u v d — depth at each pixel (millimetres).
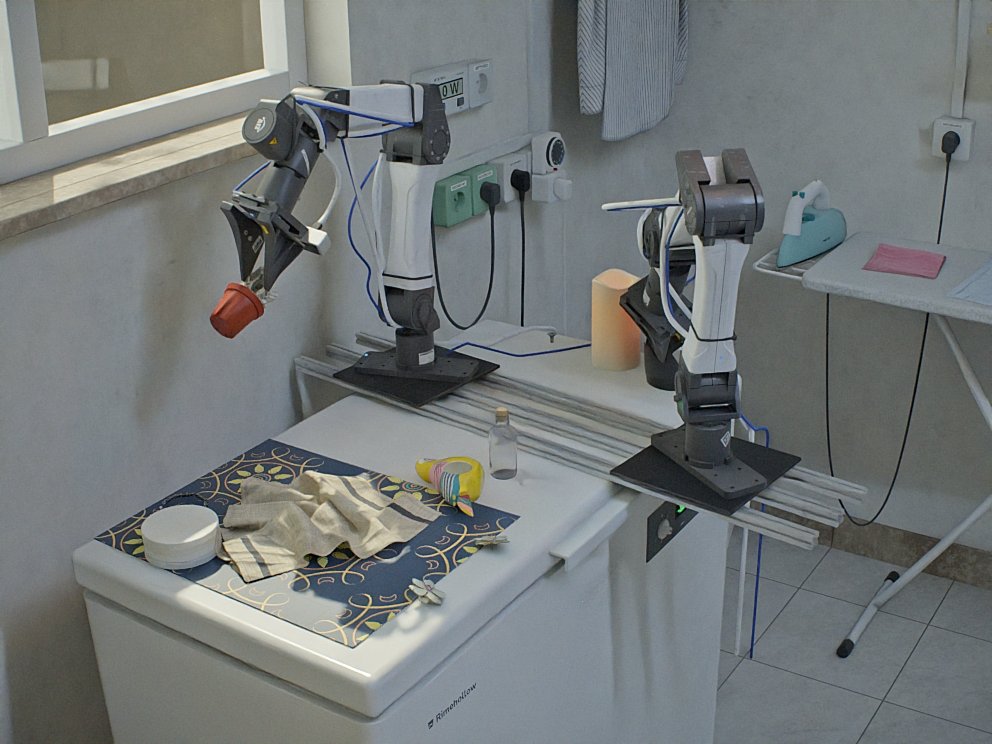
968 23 2647
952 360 2946
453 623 1540
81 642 1950
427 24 2380
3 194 1734
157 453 2018
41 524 1841
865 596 3074
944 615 2983
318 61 2259
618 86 2736
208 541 1645
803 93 2930
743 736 2615
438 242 2553
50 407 1816
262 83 2190
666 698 2195
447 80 2391
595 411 2012
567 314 3048
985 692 2704
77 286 1816
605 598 1897
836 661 2839
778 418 3261
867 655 2853
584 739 1940
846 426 3161
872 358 3060
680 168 1670
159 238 1933
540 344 2312
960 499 3051
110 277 1866
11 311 1724
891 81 2803
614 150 3085
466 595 1578
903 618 2981
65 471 1863
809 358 3155
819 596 3083
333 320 2327
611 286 2215
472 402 2077
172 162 1857
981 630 2918
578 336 3115
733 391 1770
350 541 1692
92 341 1860
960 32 2663
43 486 1832
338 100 1786
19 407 1768
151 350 1965
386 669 1445
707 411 1794
